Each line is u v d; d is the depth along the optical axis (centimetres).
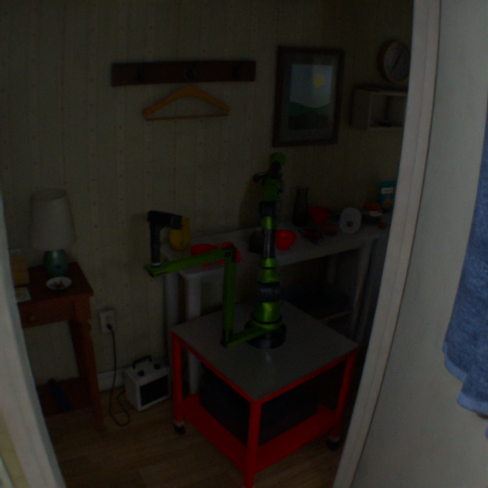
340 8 245.1
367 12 254.7
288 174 268.1
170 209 239.9
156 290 252.4
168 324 254.5
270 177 205.7
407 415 107.7
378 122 278.7
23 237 206.3
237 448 197.6
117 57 199.0
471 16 78.4
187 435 231.4
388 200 302.2
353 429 151.4
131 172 222.7
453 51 89.1
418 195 114.7
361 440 146.6
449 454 80.7
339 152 280.8
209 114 231.8
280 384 177.2
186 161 234.9
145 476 203.7
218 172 245.9
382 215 301.3
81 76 194.2
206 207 249.8
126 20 194.2
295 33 237.9
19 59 177.0
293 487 203.0
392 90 281.0
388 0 258.7
